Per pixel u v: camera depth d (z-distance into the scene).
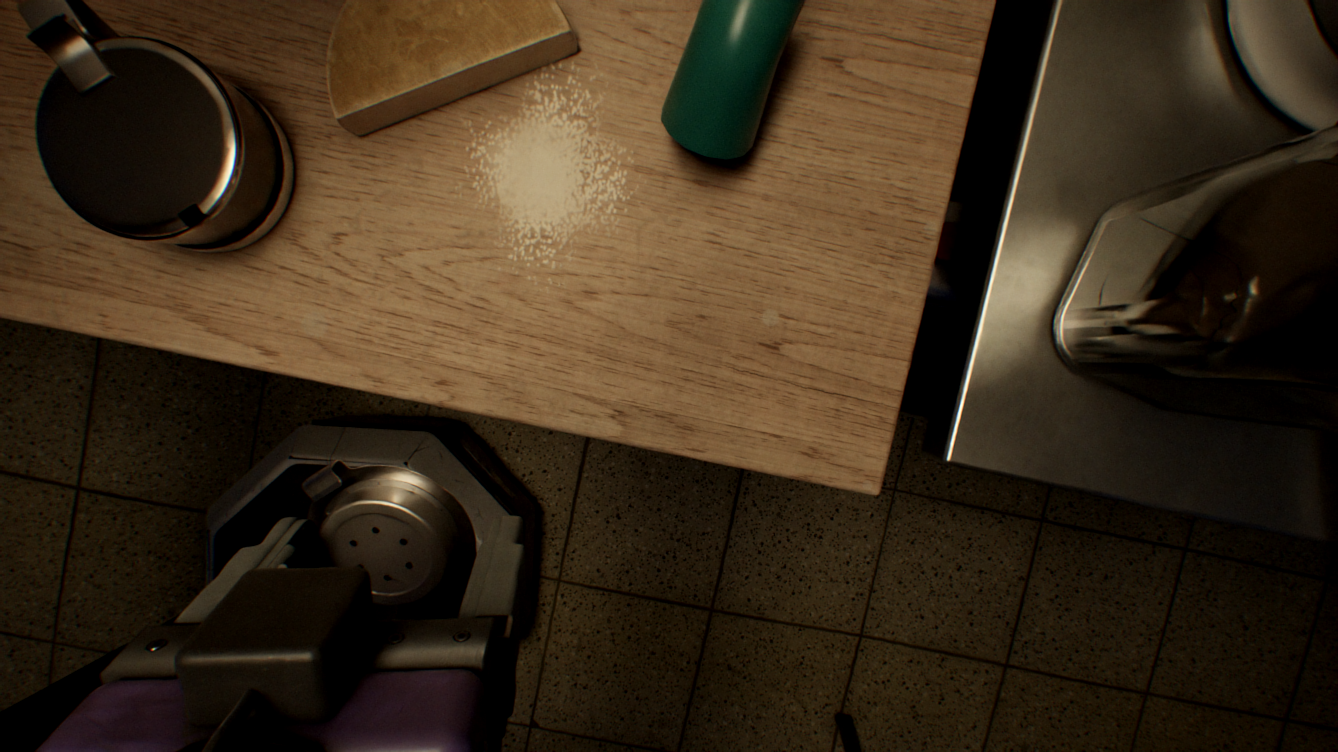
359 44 0.372
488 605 0.223
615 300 0.418
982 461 0.415
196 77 0.344
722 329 0.422
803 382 0.427
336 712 0.165
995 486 1.346
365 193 0.407
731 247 0.418
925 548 1.351
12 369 1.254
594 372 0.421
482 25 0.374
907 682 1.373
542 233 0.413
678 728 1.363
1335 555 1.386
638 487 1.318
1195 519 1.368
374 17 0.372
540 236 0.413
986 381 0.411
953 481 1.342
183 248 0.406
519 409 0.422
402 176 0.407
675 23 0.406
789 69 0.411
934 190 0.420
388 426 1.116
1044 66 0.397
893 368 0.428
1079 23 0.395
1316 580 1.389
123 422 1.270
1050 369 0.412
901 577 1.354
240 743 0.147
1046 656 1.380
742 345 0.424
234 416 1.277
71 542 1.285
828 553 1.344
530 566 1.226
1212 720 1.406
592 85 0.407
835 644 1.361
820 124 0.414
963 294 0.436
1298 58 0.378
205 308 0.409
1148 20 0.397
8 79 0.394
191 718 0.157
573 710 1.351
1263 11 0.381
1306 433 0.422
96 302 0.406
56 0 0.337
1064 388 0.413
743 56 0.330
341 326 0.413
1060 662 1.382
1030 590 1.367
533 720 1.350
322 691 0.159
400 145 0.406
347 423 1.113
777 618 1.351
